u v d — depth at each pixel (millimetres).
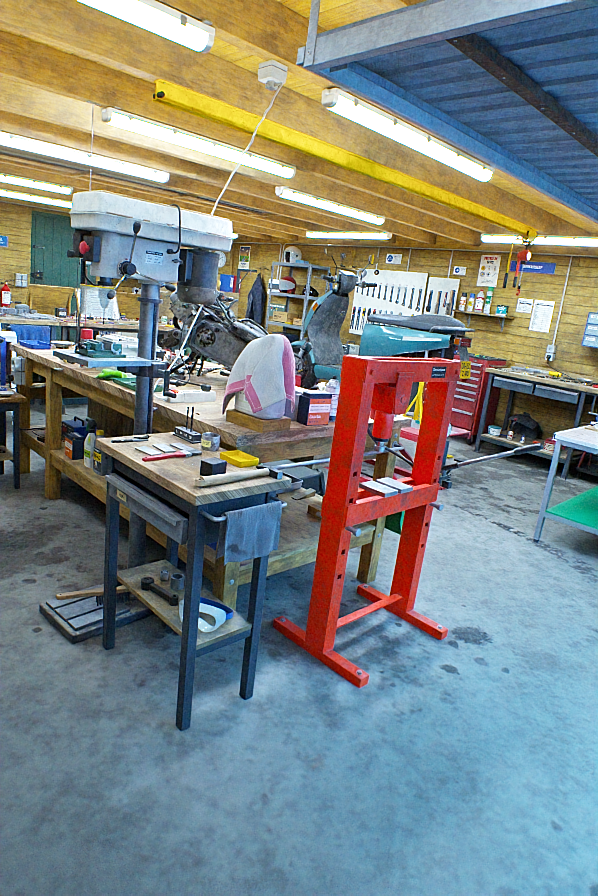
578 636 2589
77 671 1966
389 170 3395
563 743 1891
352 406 1962
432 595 2825
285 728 1827
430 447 2383
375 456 2746
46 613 2228
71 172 4881
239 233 8424
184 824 1442
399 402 2062
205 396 2490
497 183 4086
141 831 1406
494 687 2157
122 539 3017
